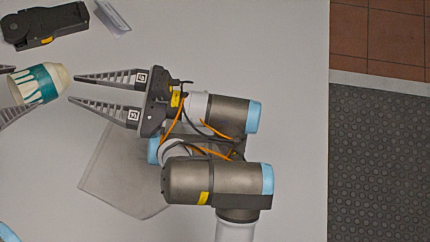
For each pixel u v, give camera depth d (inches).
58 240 62.53
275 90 69.11
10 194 63.39
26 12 67.51
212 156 58.41
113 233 63.20
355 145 102.21
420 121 104.41
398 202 100.13
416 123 104.25
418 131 103.87
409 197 100.53
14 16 66.88
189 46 69.68
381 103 104.70
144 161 65.17
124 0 70.56
